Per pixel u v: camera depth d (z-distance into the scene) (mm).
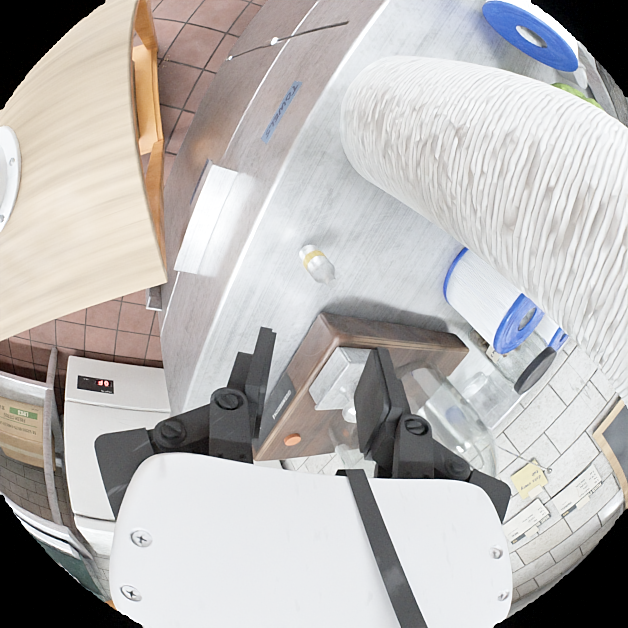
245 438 90
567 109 85
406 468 90
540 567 384
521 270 130
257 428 118
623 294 74
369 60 197
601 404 453
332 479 75
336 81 202
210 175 313
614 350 84
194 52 741
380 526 60
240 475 70
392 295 367
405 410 123
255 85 362
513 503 557
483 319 341
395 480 78
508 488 92
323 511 64
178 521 53
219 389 105
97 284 275
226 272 281
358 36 182
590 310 93
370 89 187
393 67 177
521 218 114
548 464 522
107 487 65
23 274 223
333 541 56
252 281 282
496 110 113
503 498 87
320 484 73
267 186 244
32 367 1098
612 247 75
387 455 111
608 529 232
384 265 334
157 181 474
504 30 181
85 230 240
